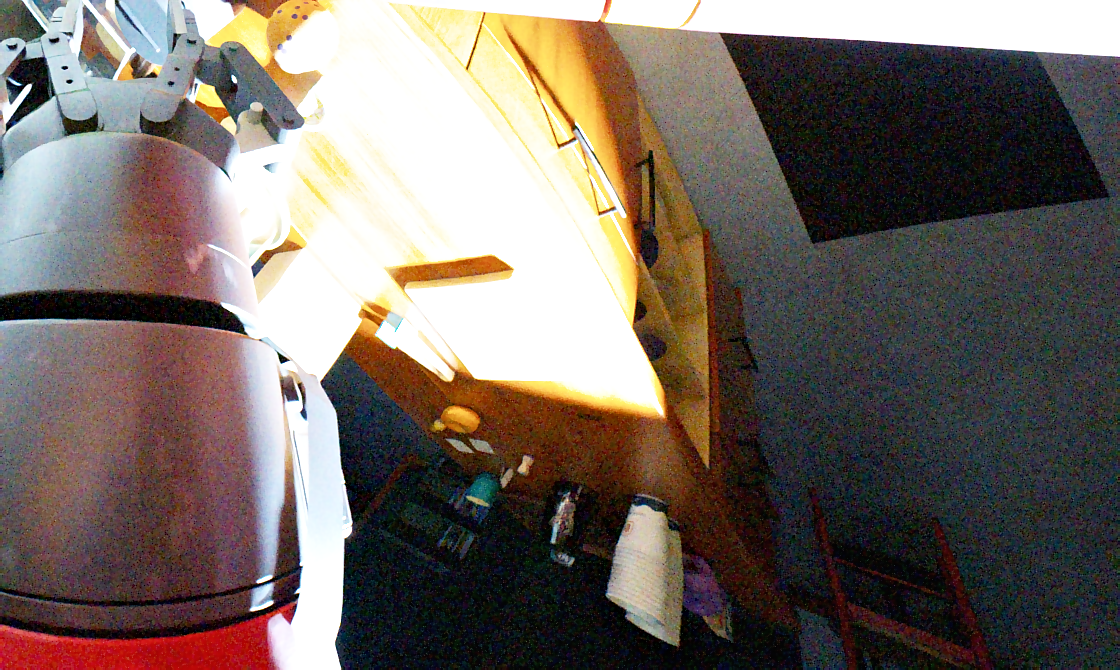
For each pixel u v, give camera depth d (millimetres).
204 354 58
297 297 634
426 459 2146
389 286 551
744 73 367
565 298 289
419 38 383
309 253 688
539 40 515
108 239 79
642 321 325
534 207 316
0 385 52
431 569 1041
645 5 68
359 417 2788
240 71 170
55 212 87
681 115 548
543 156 381
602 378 231
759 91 329
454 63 378
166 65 166
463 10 484
